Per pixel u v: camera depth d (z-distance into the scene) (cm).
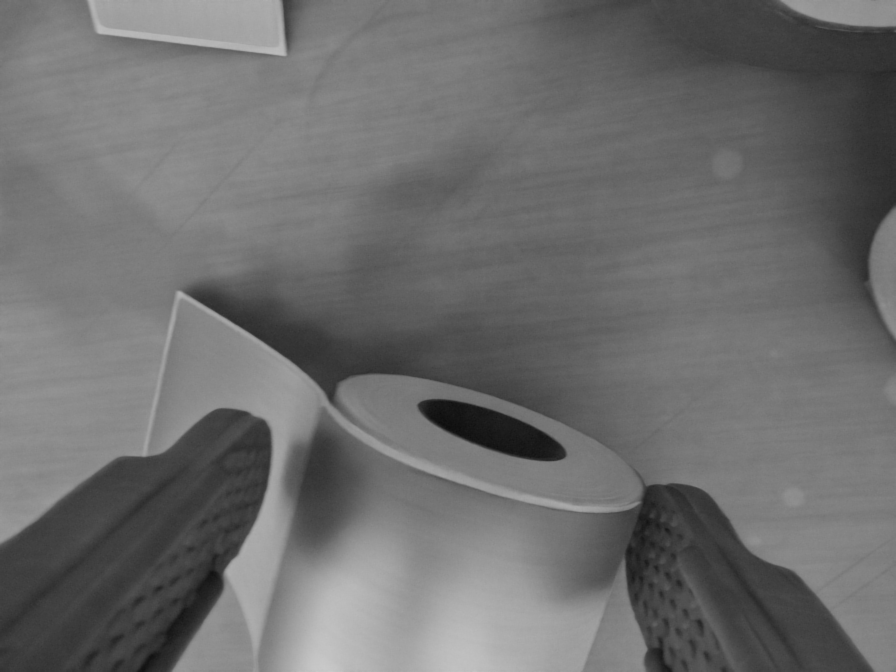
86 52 16.2
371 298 15.4
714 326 14.0
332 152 15.3
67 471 17.3
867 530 13.8
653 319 14.3
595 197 14.3
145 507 7.0
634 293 14.3
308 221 15.5
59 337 17.0
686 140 13.8
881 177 13.2
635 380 14.4
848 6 11.2
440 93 14.7
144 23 15.2
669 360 14.3
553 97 14.3
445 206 14.9
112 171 16.4
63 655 5.1
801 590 7.4
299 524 9.7
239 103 15.6
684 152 13.9
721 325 14.0
